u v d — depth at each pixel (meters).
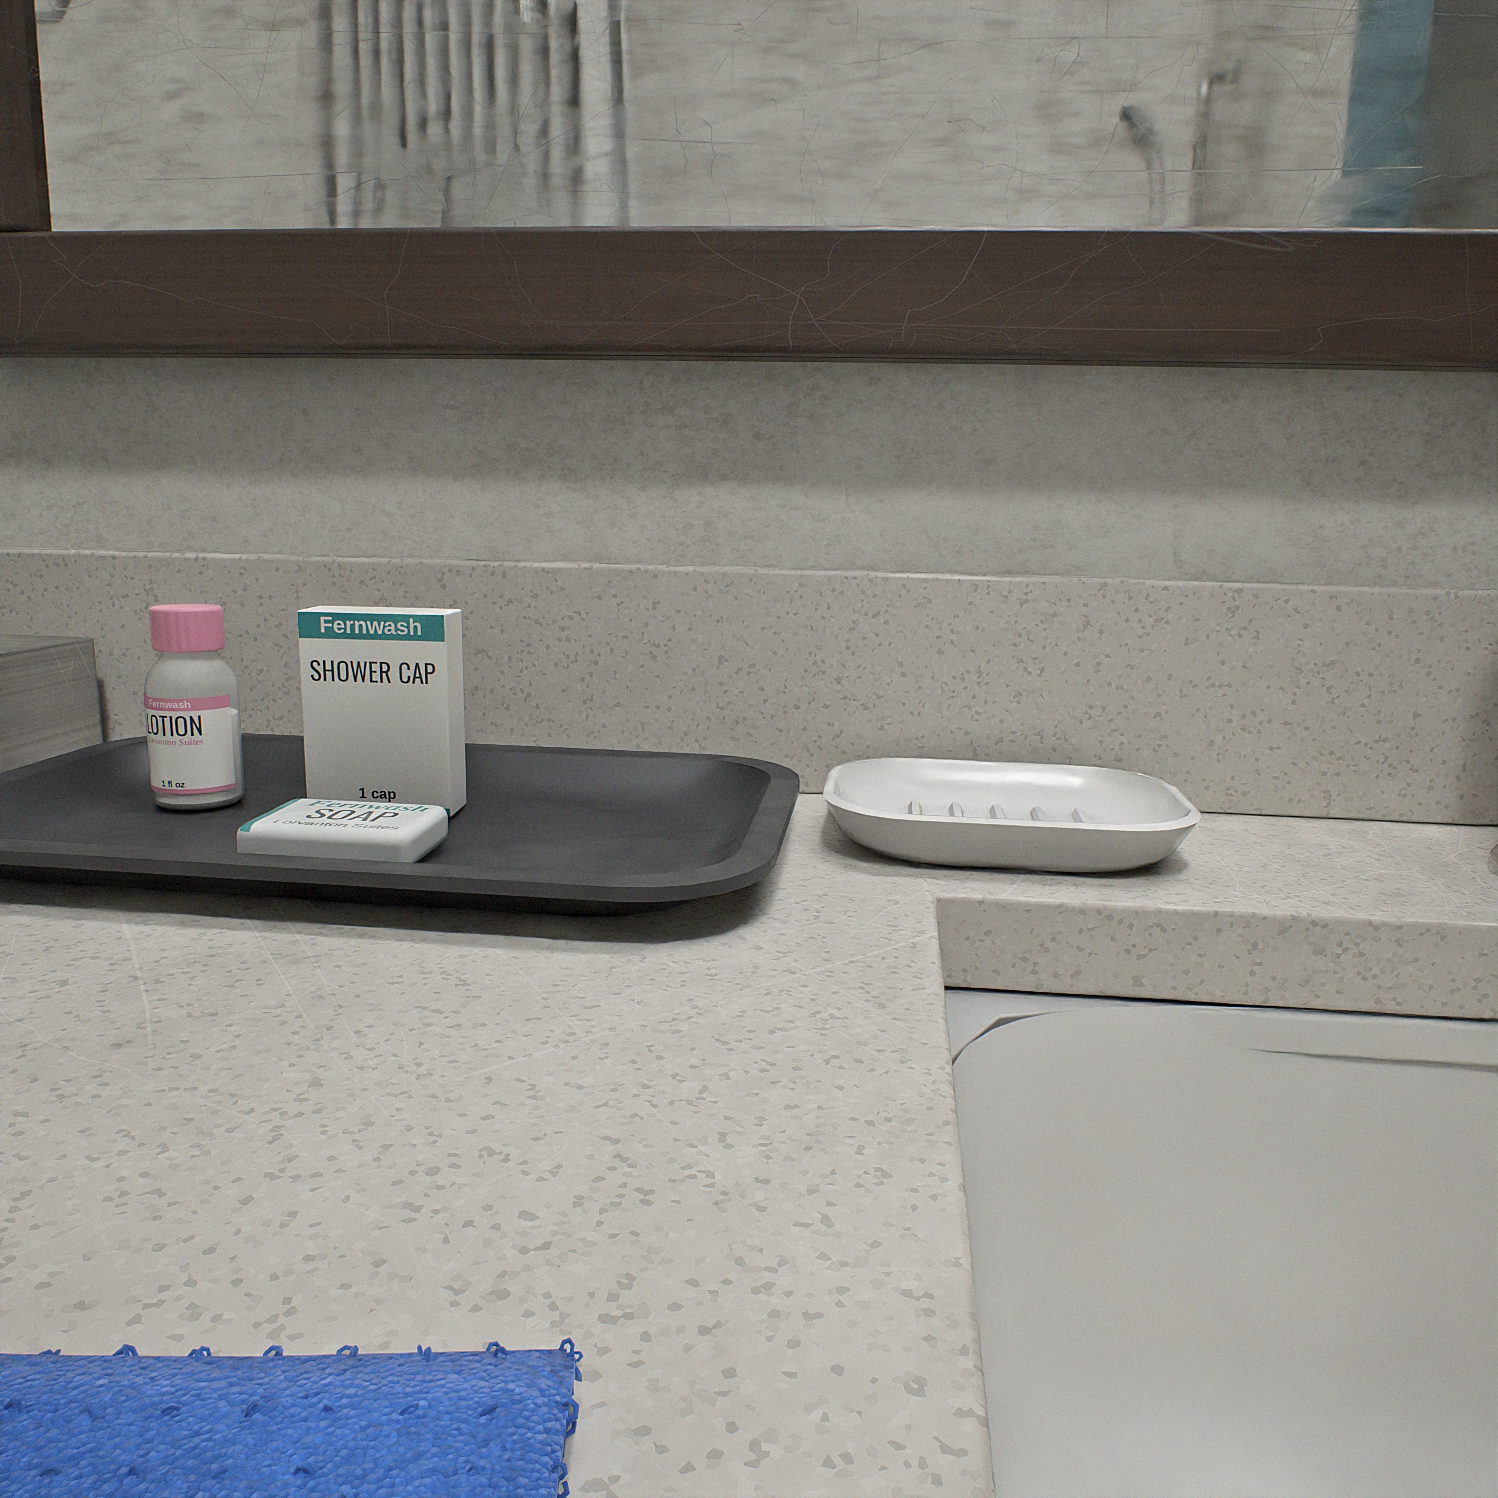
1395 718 0.449
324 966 0.295
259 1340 0.164
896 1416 0.153
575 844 0.394
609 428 0.480
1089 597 0.453
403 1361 0.147
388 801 0.419
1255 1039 0.358
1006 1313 0.342
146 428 0.502
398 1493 0.127
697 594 0.469
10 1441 0.132
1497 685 0.443
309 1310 0.170
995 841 0.374
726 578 0.467
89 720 0.488
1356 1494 0.346
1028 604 0.456
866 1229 0.193
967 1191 0.323
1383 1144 0.359
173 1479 0.128
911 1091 0.239
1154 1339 0.363
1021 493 0.467
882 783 0.452
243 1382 0.142
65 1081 0.234
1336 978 0.353
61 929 0.315
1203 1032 0.360
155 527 0.510
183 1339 0.164
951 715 0.468
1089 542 0.468
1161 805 0.419
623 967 0.299
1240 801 0.462
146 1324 0.166
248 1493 0.126
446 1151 0.213
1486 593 0.437
